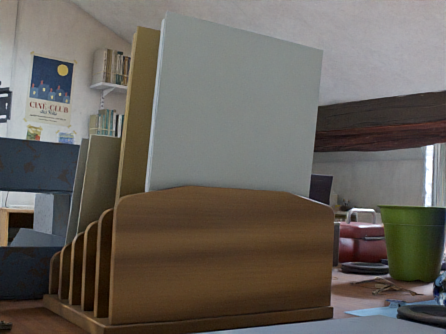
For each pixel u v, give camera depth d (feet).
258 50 1.610
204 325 1.510
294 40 12.508
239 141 1.595
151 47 1.604
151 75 1.612
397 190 15.810
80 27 14.831
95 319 1.420
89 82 14.971
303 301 1.706
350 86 13.337
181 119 1.489
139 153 1.614
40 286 1.863
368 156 16.372
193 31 1.490
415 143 13.031
